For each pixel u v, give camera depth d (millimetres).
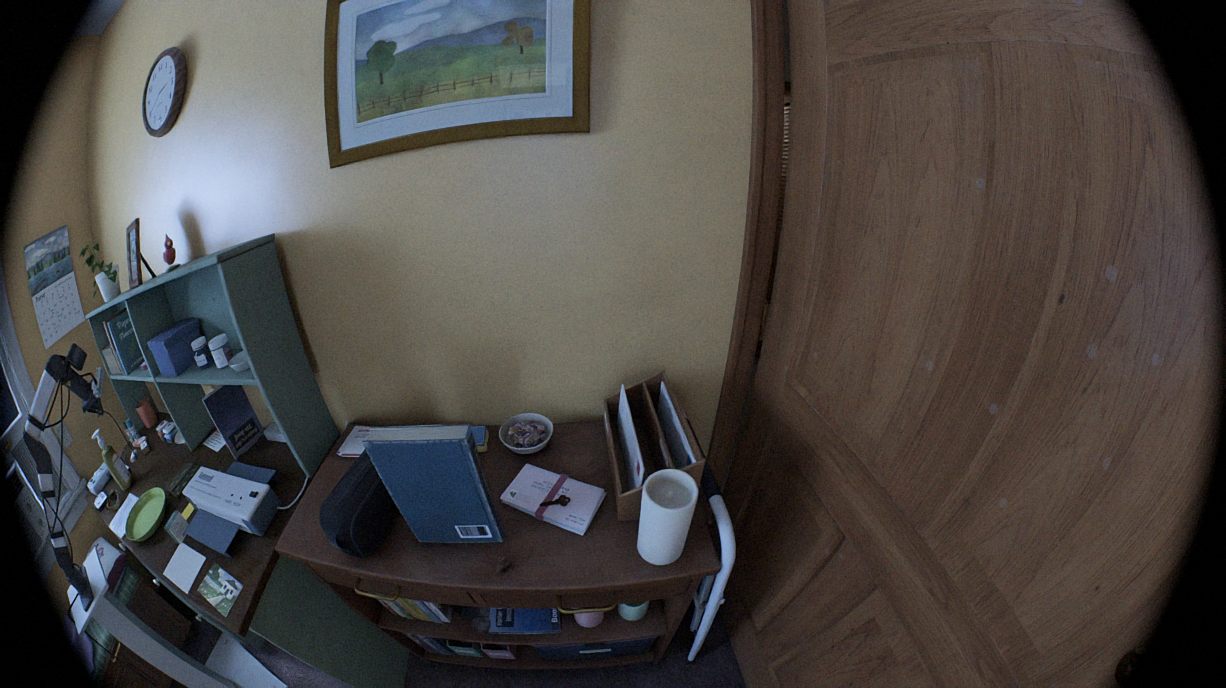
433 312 670
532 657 795
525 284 669
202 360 475
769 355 749
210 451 565
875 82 330
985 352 247
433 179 556
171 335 420
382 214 567
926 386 344
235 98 359
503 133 525
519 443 683
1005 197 192
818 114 473
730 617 891
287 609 382
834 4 336
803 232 587
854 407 484
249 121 400
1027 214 168
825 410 567
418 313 667
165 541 263
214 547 320
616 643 709
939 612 236
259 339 479
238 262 410
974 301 259
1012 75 123
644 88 526
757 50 483
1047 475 145
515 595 475
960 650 173
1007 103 147
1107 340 86
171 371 429
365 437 683
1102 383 91
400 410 767
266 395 490
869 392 450
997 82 147
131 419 452
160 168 336
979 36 137
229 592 276
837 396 527
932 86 239
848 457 490
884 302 412
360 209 554
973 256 257
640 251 665
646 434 723
